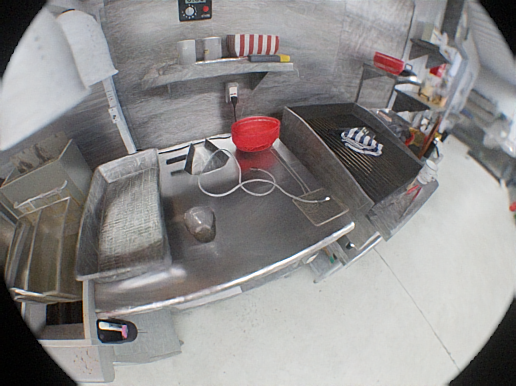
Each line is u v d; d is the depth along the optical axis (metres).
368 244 0.816
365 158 0.793
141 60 0.549
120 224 0.523
